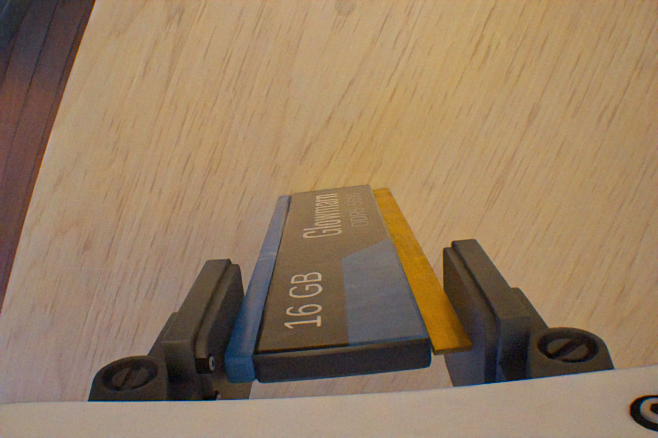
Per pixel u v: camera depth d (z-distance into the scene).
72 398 0.260
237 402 0.051
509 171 0.216
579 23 0.200
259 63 0.217
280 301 0.119
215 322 0.098
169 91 0.222
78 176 0.234
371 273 0.127
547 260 0.222
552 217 0.218
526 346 0.083
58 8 0.954
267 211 0.229
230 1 0.212
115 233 0.238
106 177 0.233
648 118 0.205
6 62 0.985
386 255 0.137
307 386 0.245
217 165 0.227
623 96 0.204
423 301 0.114
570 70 0.204
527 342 0.083
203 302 0.103
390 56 0.211
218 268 0.119
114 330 0.248
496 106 0.211
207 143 0.225
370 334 0.098
